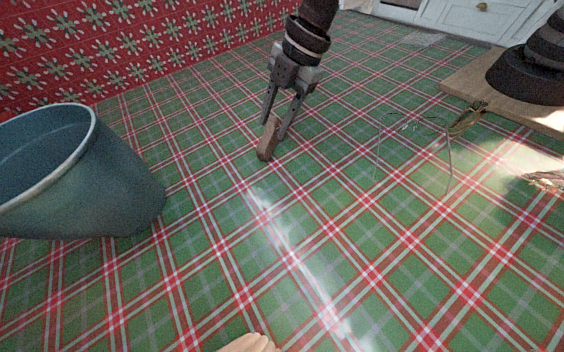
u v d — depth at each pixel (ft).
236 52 2.116
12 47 1.331
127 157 0.785
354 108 1.383
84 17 1.422
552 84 1.055
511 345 0.631
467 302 0.705
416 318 0.694
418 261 0.795
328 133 1.267
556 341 0.626
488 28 6.013
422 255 0.806
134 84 1.885
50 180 0.533
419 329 0.676
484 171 0.997
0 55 1.325
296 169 1.127
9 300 0.873
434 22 6.972
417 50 1.749
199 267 0.870
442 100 1.336
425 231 0.859
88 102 1.776
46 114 0.775
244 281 0.819
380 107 1.360
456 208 0.903
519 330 0.649
